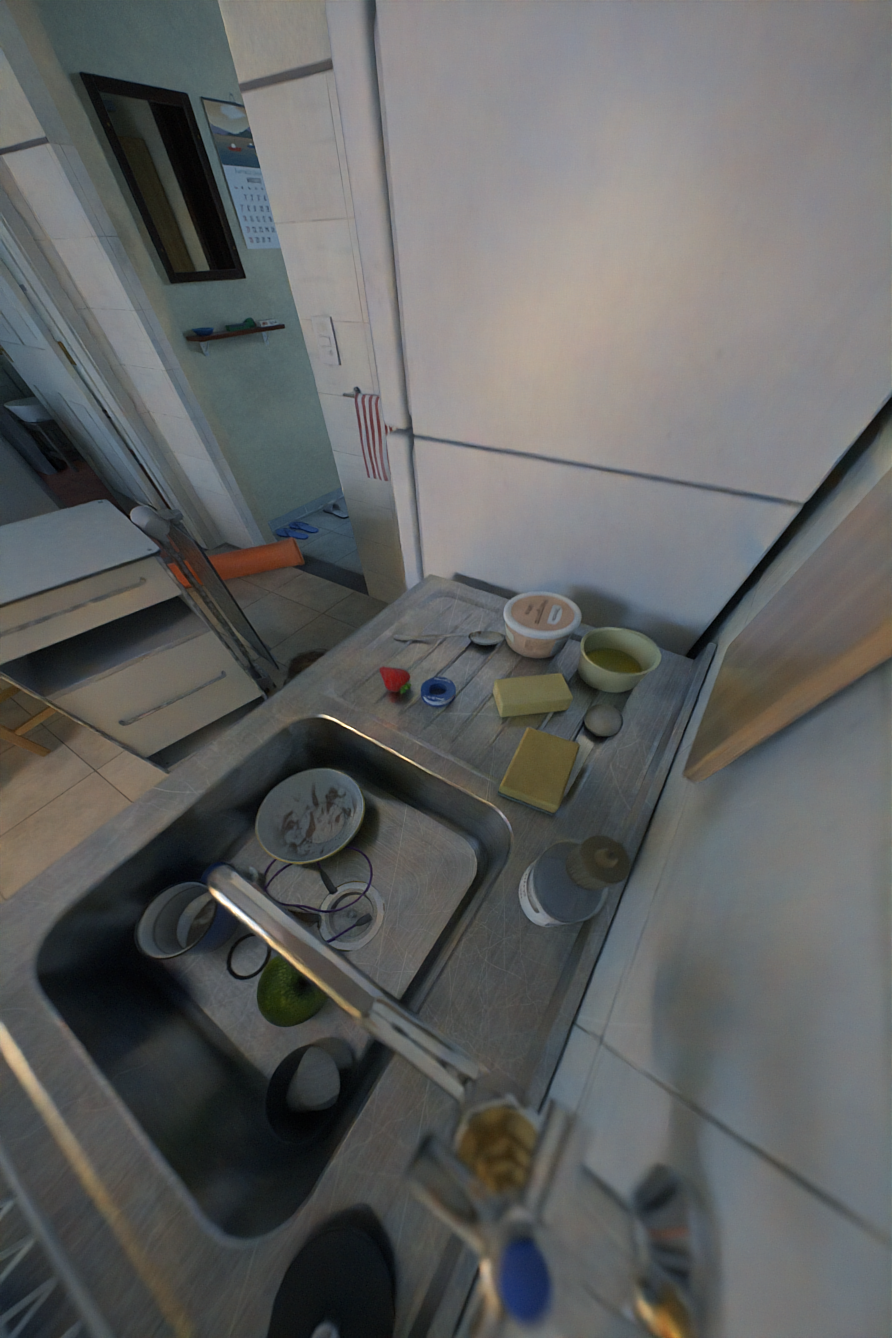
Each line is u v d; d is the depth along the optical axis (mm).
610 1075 214
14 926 388
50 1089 311
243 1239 264
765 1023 139
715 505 486
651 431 465
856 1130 97
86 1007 368
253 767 529
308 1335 229
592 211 365
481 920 382
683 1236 115
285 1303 237
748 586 608
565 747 483
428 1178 95
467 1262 229
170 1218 268
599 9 292
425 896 526
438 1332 215
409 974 466
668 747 458
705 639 711
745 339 374
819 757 196
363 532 1773
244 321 1931
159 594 963
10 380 3321
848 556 214
